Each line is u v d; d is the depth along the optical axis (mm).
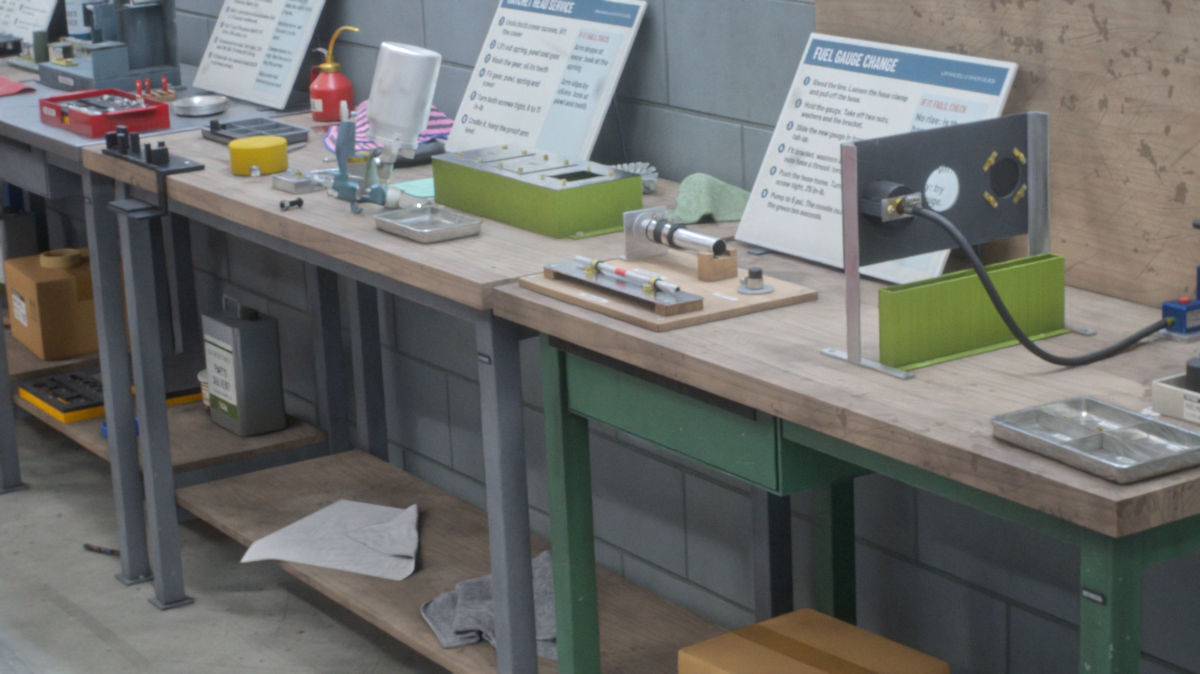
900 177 2930
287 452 5108
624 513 4381
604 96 4019
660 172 4090
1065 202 3217
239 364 5099
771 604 3869
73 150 4688
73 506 5462
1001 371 2867
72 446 5910
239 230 4211
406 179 4171
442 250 3628
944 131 2953
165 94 5126
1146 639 3291
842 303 3211
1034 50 3215
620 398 3251
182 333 5750
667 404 3157
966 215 2997
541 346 3385
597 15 4108
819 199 3443
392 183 4143
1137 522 2426
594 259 3332
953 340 2933
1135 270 3129
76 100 4987
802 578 3950
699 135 3975
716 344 3044
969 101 3261
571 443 3394
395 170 4255
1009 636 3535
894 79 3394
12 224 6313
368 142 4498
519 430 3555
